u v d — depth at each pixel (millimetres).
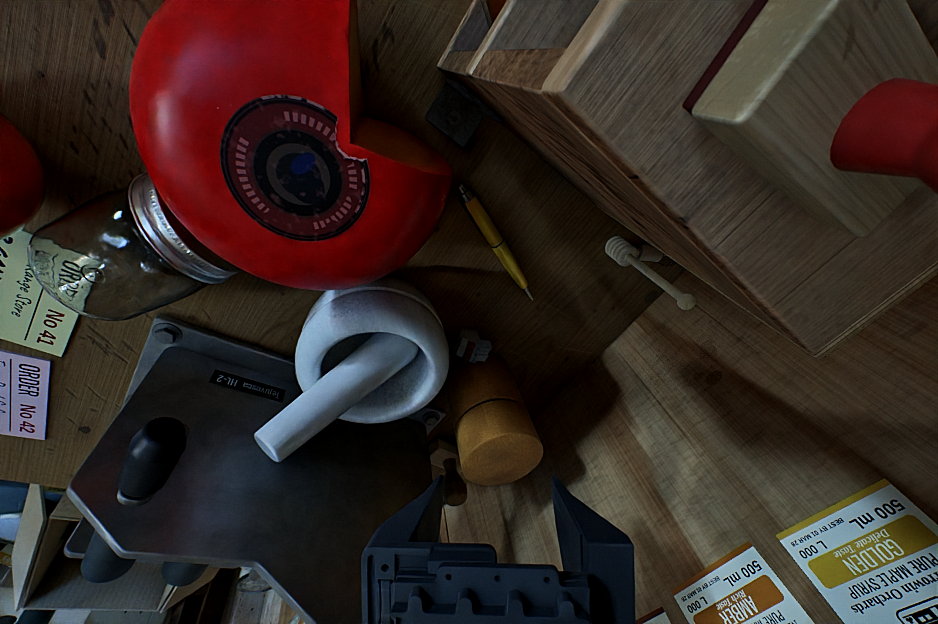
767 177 97
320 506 292
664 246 213
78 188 250
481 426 329
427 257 330
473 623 147
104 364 326
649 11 79
